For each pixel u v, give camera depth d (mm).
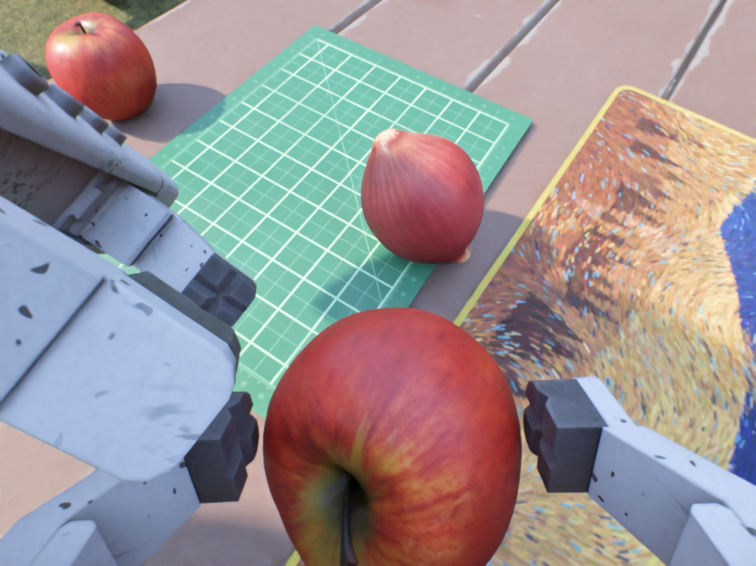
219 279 119
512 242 276
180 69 351
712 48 393
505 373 234
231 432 84
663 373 238
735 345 248
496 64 386
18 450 212
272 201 283
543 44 385
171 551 194
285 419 87
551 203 292
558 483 82
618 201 295
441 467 75
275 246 266
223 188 287
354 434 77
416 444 75
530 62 372
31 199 92
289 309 247
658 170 310
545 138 328
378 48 374
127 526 72
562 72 367
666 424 225
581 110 345
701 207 296
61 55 264
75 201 109
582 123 338
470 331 245
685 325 252
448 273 269
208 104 332
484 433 81
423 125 322
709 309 258
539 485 209
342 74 346
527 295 258
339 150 307
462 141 316
